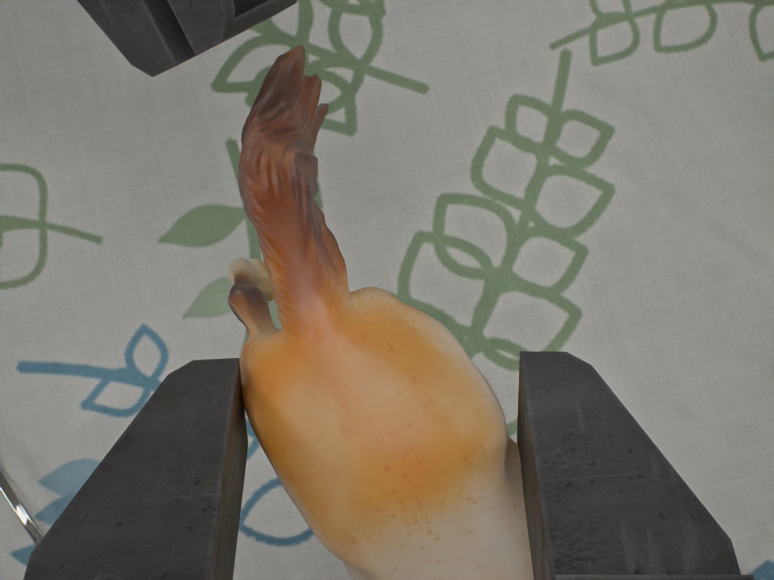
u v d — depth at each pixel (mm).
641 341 486
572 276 491
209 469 271
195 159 500
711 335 487
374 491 284
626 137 505
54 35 511
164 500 264
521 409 299
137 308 486
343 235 494
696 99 509
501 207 497
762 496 473
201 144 501
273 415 292
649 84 510
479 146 503
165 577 248
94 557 253
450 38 514
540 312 488
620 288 490
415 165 501
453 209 497
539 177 500
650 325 487
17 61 508
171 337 483
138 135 502
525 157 502
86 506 264
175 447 277
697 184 501
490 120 506
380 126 504
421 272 491
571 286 490
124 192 496
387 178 499
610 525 256
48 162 499
